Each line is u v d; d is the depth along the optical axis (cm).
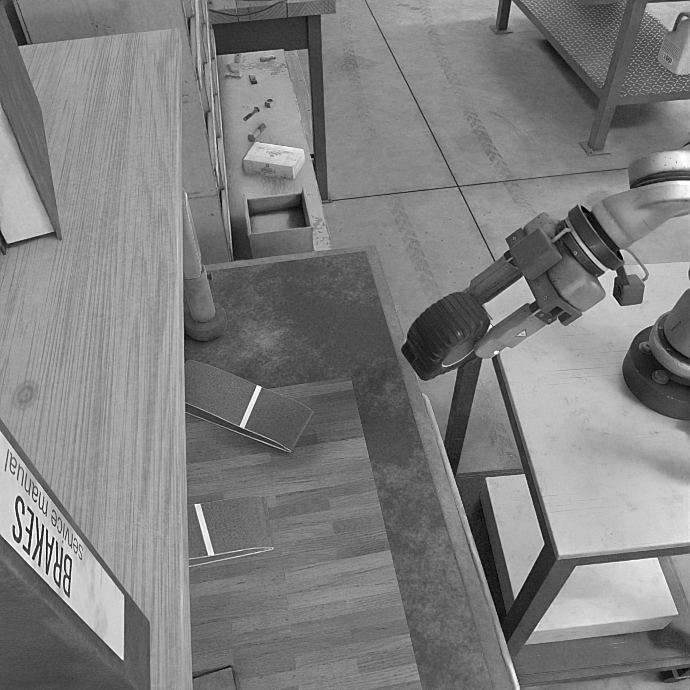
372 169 312.7
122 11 98.4
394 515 87.4
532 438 99.9
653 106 351.1
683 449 98.1
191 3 120.7
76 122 70.9
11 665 25.6
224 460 93.1
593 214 58.7
